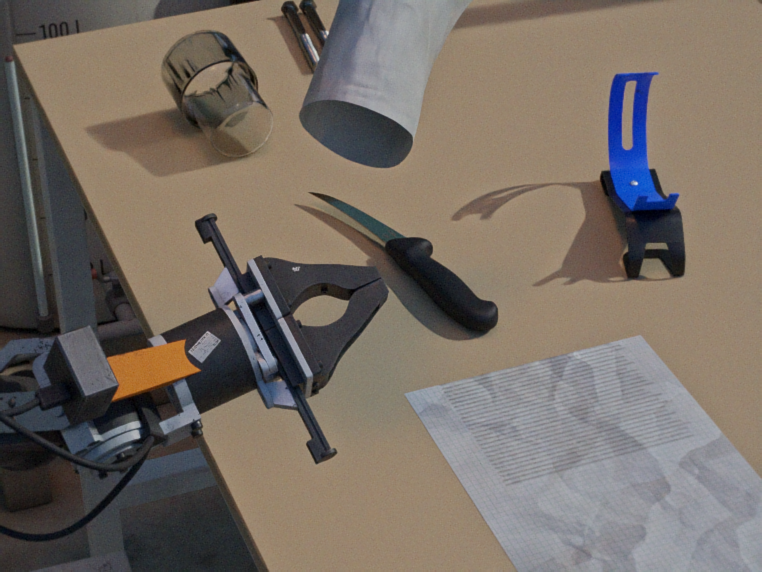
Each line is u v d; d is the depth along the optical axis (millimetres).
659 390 1538
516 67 1979
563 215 1750
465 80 1958
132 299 1664
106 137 1876
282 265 1222
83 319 2199
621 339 1595
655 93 1931
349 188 1793
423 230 1733
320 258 1699
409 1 1394
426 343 1594
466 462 1469
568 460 1469
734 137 1858
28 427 1161
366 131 1488
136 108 1922
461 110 1909
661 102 1916
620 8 2084
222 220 1752
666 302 1637
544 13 2077
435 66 1983
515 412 1518
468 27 2053
